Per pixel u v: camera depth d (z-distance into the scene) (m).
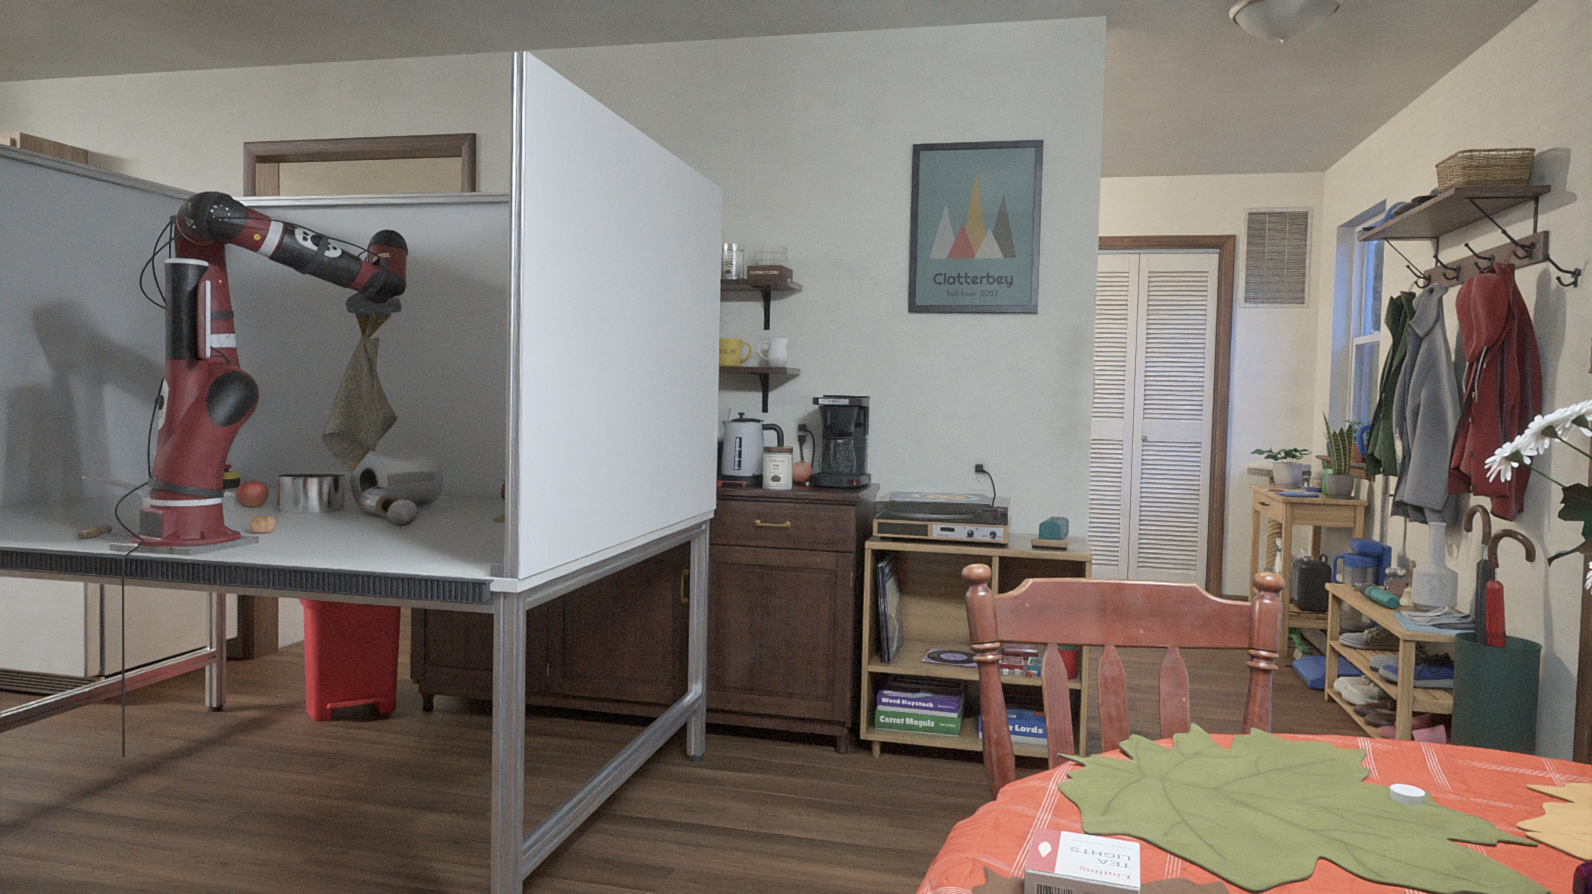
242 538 2.297
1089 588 1.716
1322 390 5.551
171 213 3.411
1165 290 5.911
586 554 2.274
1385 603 3.590
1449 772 1.165
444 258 3.414
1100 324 5.993
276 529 2.564
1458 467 3.297
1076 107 3.467
